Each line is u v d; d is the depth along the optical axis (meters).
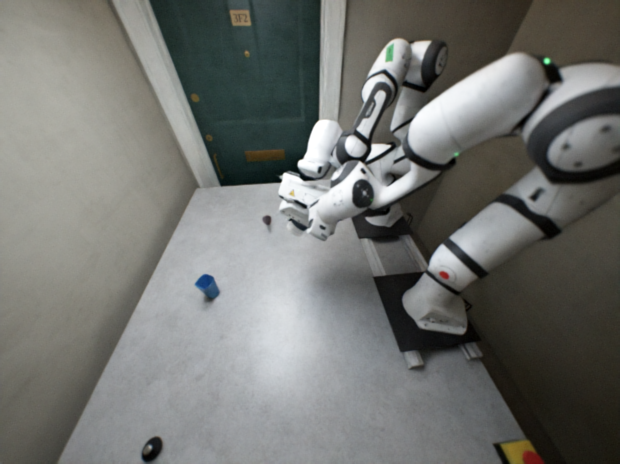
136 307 0.828
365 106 0.576
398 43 0.599
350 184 0.472
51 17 0.673
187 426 0.582
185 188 1.424
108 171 0.838
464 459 0.536
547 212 0.351
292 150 1.574
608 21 0.821
